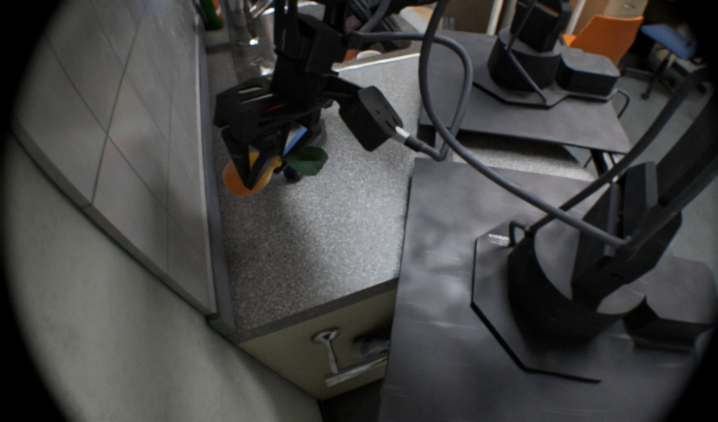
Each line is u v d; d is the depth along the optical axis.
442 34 0.753
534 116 0.563
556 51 0.551
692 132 0.188
